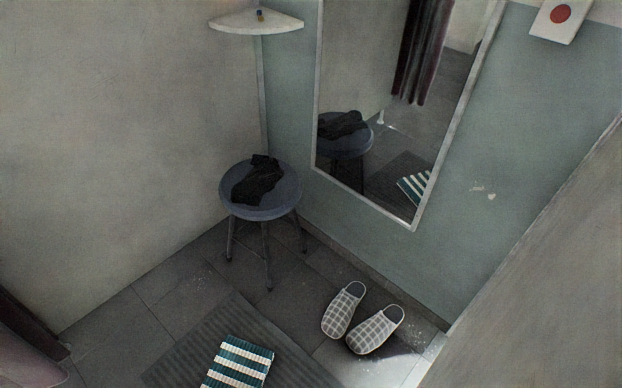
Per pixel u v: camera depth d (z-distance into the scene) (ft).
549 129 2.388
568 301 0.805
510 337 1.116
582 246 1.009
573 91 2.180
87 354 4.203
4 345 2.590
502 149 2.690
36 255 3.286
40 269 3.390
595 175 1.631
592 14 1.932
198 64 3.520
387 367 4.151
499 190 2.889
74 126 2.943
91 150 3.159
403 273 4.404
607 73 2.021
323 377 4.041
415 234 3.876
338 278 4.970
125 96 3.135
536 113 2.392
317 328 4.467
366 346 4.193
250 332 4.392
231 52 3.742
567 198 2.058
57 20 2.485
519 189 2.764
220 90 3.898
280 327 4.469
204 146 4.154
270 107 4.506
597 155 2.043
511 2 2.160
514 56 2.303
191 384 3.969
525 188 2.725
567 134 2.328
